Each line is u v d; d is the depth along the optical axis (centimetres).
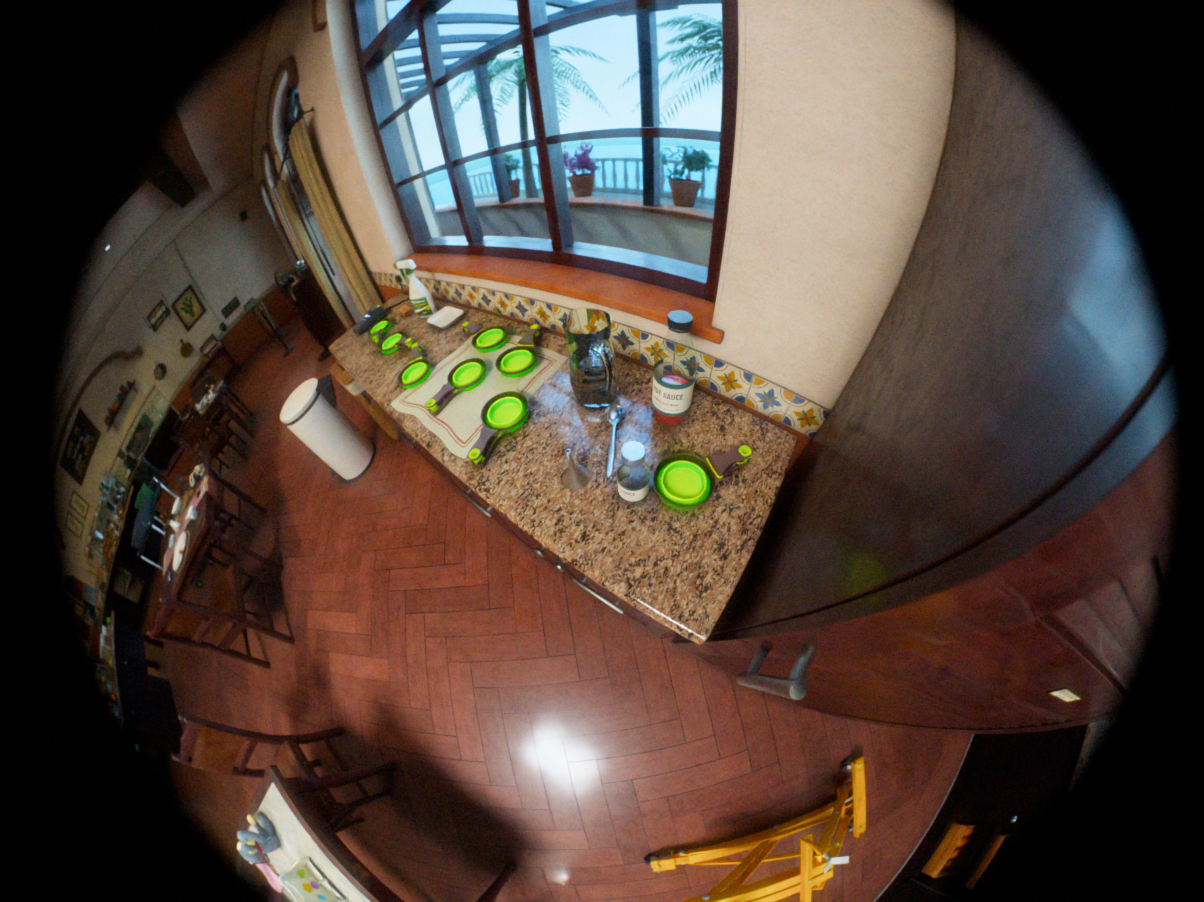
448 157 69.5
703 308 67.5
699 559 54.1
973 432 11.0
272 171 130.2
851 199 28.3
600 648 121.0
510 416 74.9
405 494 167.9
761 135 28.3
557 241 82.1
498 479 65.6
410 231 111.0
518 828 69.3
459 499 164.8
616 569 54.1
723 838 62.9
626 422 72.3
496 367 81.8
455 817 68.7
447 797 75.1
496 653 119.7
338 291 235.8
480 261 96.6
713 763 87.6
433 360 92.2
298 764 42.0
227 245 200.3
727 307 57.6
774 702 100.0
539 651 120.6
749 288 51.6
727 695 105.0
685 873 52.0
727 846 54.7
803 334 51.4
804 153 27.0
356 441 167.9
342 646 114.0
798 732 89.5
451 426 74.9
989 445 9.2
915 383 21.2
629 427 71.4
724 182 45.3
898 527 16.7
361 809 57.4
